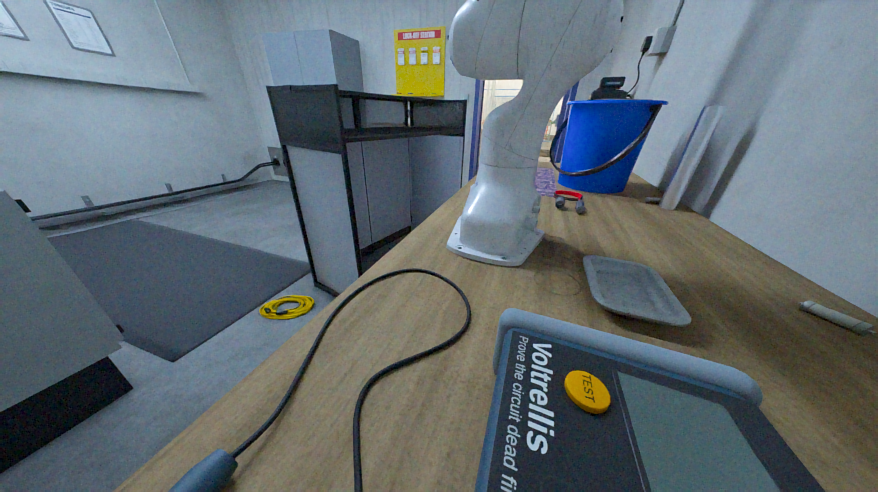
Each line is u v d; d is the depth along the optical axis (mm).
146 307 1546
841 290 400
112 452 932
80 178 2583
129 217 2725
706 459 130
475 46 400
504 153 441
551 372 169
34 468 908
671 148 932
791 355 283
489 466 127
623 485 120
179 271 1876
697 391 162
